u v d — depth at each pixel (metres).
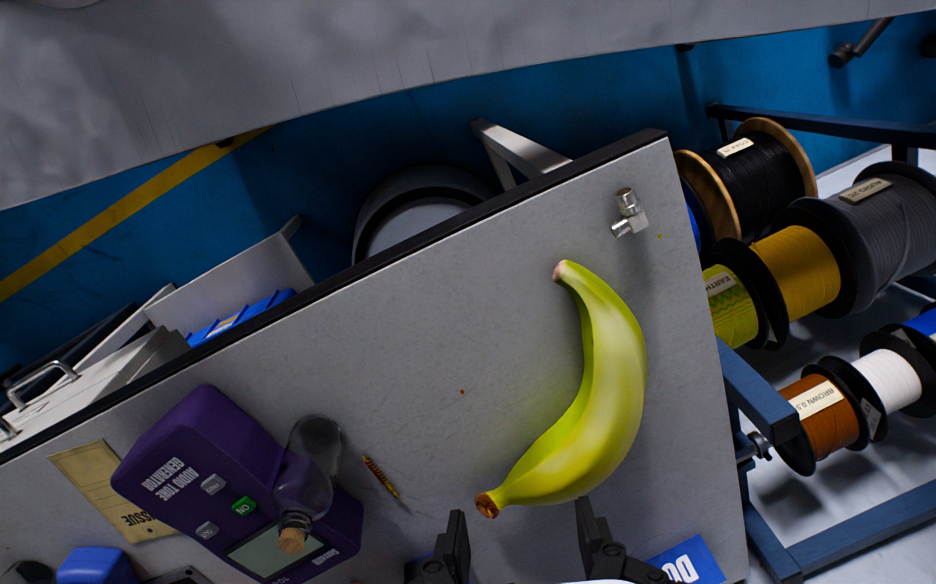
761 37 1.051
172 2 0.338
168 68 0.360
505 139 0.693
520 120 1.107
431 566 0.205
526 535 0.417
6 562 0.384
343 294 0.297
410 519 0.393
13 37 0.334
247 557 0.331
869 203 0.610
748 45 1.058
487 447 0.364
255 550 0.328
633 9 0.373
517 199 0.281
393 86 0.388
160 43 0.350
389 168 1.131
